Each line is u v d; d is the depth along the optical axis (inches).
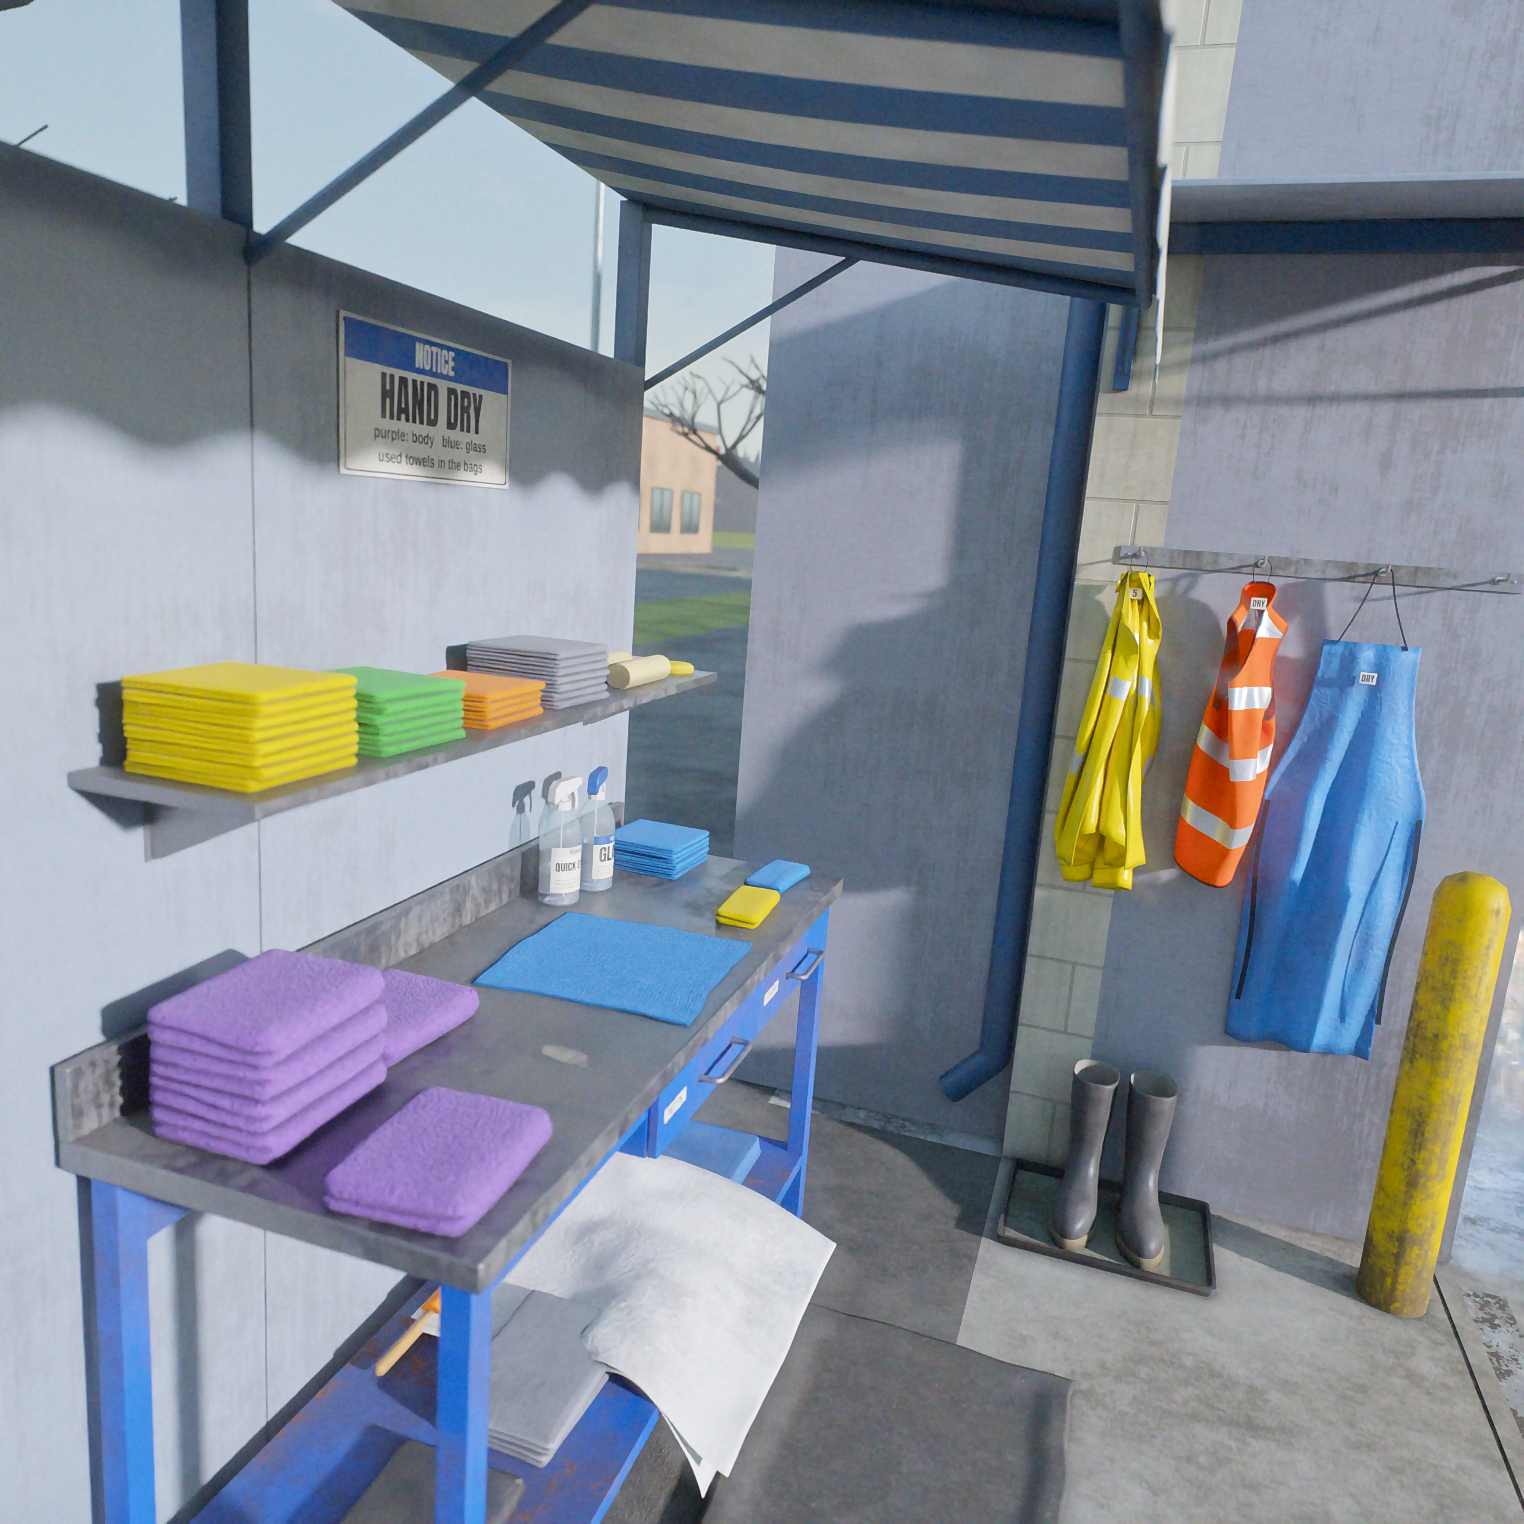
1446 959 101.14
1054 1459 86.44
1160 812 117.32
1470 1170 134.19
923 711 127.29
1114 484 113.37
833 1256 109.55
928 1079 134.60
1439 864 110.03
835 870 133.81
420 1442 73.66
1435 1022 102.22
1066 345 115.73
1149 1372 97.42
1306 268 105.10
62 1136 56.65
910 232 91.25
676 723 381.47
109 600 56.14
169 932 62.54
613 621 109.81
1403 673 106.44
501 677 78.62
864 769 130.59
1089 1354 99.00
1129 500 113.18
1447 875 109.97
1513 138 98.71
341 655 72.94
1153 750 115.65
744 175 83.81
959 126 63.38
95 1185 57.82
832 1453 85.87
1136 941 120.32
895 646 127.04
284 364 65.03
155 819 59.89
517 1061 68.10
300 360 66.17
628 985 79.81
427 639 81.50
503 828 95.20
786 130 70.19
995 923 128.52
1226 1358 99.83
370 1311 86.11
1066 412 115.91
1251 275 106.58
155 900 61.33
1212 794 111.82
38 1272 57.54
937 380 120.79
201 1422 70.28
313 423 67.84
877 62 56.88
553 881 94.25
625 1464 74.39
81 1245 59.82
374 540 74.53
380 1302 87.23
